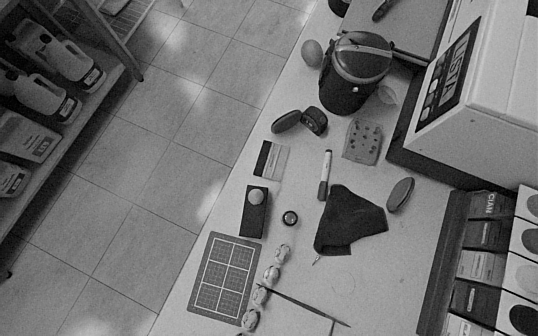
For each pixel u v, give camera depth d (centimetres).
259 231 54.6
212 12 187.0
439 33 62.1
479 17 43.2
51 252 139.6
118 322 129.4
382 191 61.0
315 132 64.1
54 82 152.3
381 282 55.3
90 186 150.1
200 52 176.9
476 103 35.4
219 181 150.2
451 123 40.8
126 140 158.3
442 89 45.3
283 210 59.9
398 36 61.9
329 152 62.2
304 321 53.3
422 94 55.0
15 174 126.9
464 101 37.3
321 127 60.6
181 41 179.7
